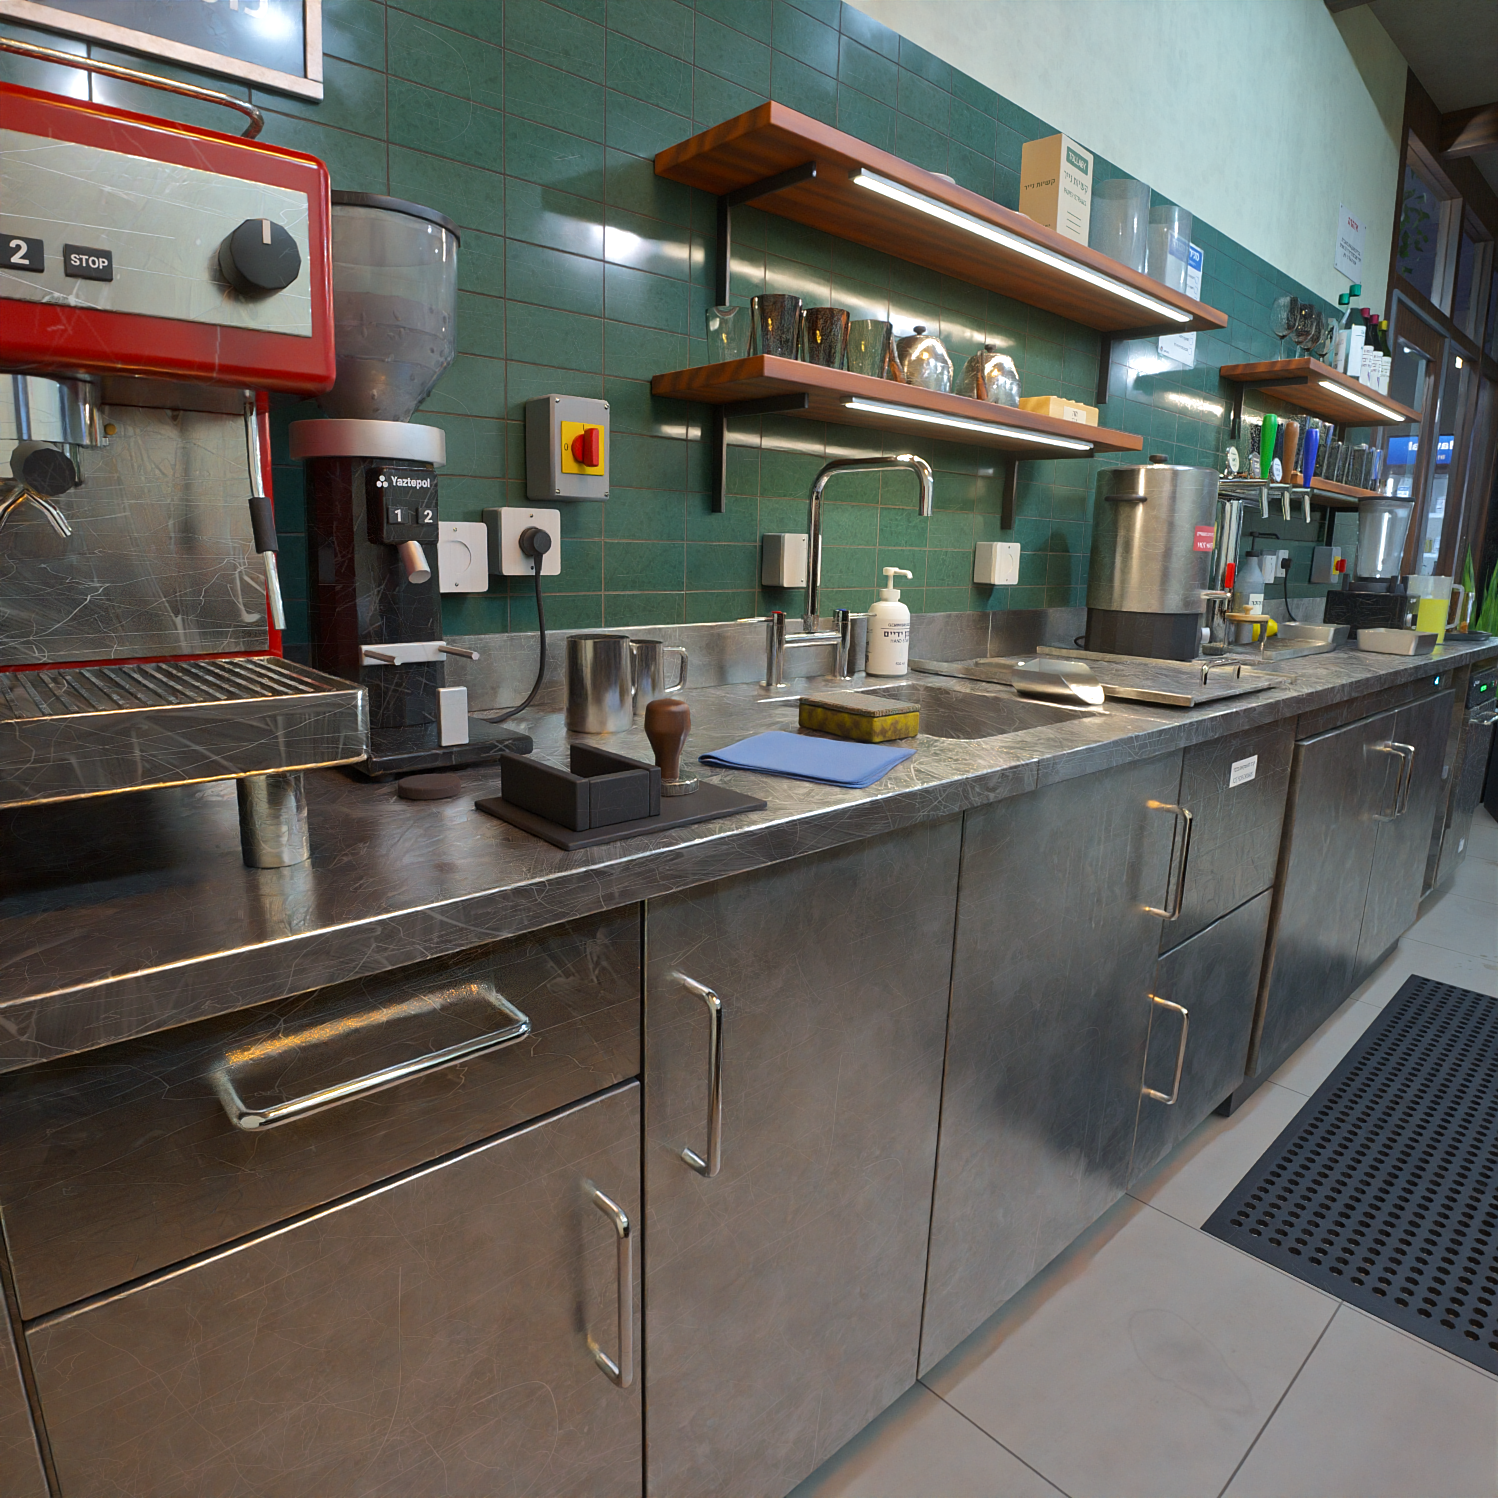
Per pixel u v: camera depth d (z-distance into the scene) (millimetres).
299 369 604
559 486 1204
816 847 816
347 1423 624
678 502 1422
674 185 1325
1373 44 3059
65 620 667
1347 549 3599
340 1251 602
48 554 653
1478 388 4724
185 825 722
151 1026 484
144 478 686
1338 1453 1152
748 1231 878
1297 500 3132
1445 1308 1374
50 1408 496
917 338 1510
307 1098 533
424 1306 652
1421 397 4265
